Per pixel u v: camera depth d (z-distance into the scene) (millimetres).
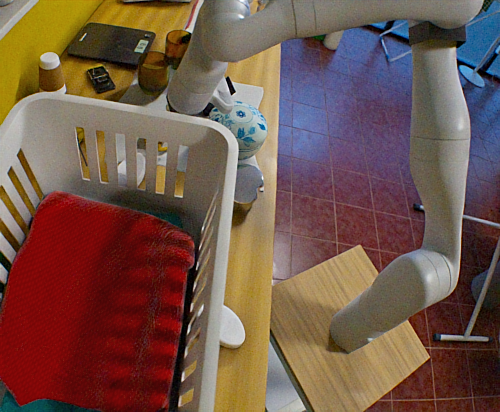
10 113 472
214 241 457
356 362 750
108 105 520
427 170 485
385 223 2011
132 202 676
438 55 475
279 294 805
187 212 689
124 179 683
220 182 526
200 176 614
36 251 522
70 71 859
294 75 2606
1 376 428
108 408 451
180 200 666
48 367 468
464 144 461
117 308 538
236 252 684
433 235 558
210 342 368
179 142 564
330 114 2441
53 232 557
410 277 525
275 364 1211
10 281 482
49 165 589
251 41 452
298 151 2168
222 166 545
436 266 522
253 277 663
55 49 848
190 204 671
